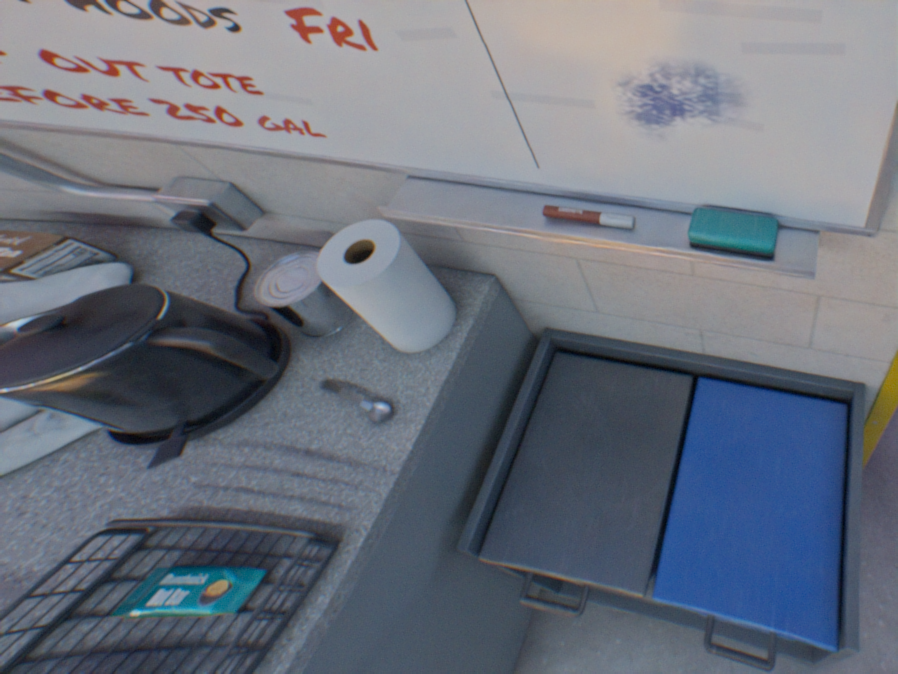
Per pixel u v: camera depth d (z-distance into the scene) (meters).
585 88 0.683
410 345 1.023
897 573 1.561
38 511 0.955
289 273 1.023
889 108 0.617
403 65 0.715
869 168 0.692
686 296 1.055
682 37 0.599
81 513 0.943
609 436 1.173
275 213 1.119
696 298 1.054
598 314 1.187
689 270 0.983
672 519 1.077
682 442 1.198
